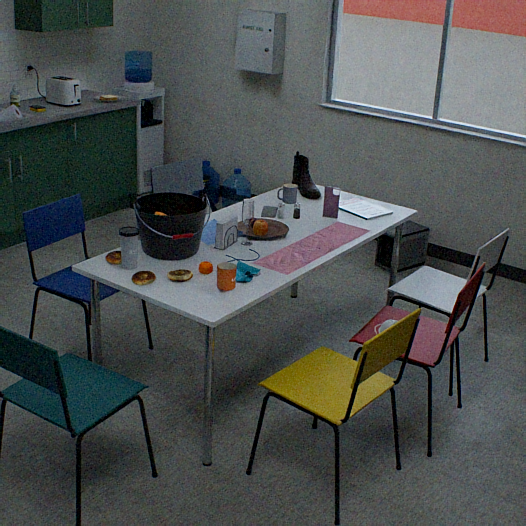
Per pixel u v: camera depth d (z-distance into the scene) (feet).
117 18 20.470
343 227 12.867
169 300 9.968
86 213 19.283
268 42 18.792
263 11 18.862
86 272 10.670
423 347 11.152
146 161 21.278
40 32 18.525
